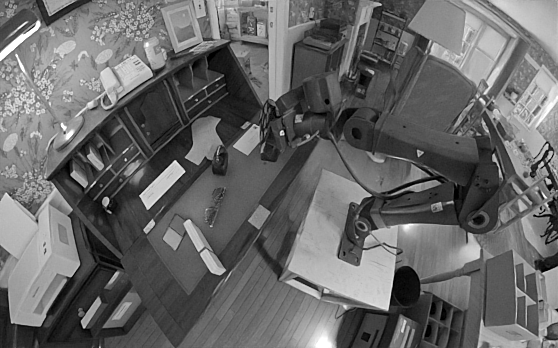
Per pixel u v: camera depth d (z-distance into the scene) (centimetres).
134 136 57.8
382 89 261.9
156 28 60.8
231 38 391.7
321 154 171.2
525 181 62.0
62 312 26.7
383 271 41.2
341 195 56.1
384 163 165.9
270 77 202.1
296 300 99.3
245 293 101.5
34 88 20.0
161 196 58.4
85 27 33.5
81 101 44.8
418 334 51.2
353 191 56.9
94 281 41.8
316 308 96.1
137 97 48.3
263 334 86.6
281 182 63.0
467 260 97.9
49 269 25.6
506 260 28.3
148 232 50.1
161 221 52.7
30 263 21.5
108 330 55.9
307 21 177.6
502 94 176.2
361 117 26.5
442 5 54.0
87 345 46.5
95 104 44.3
